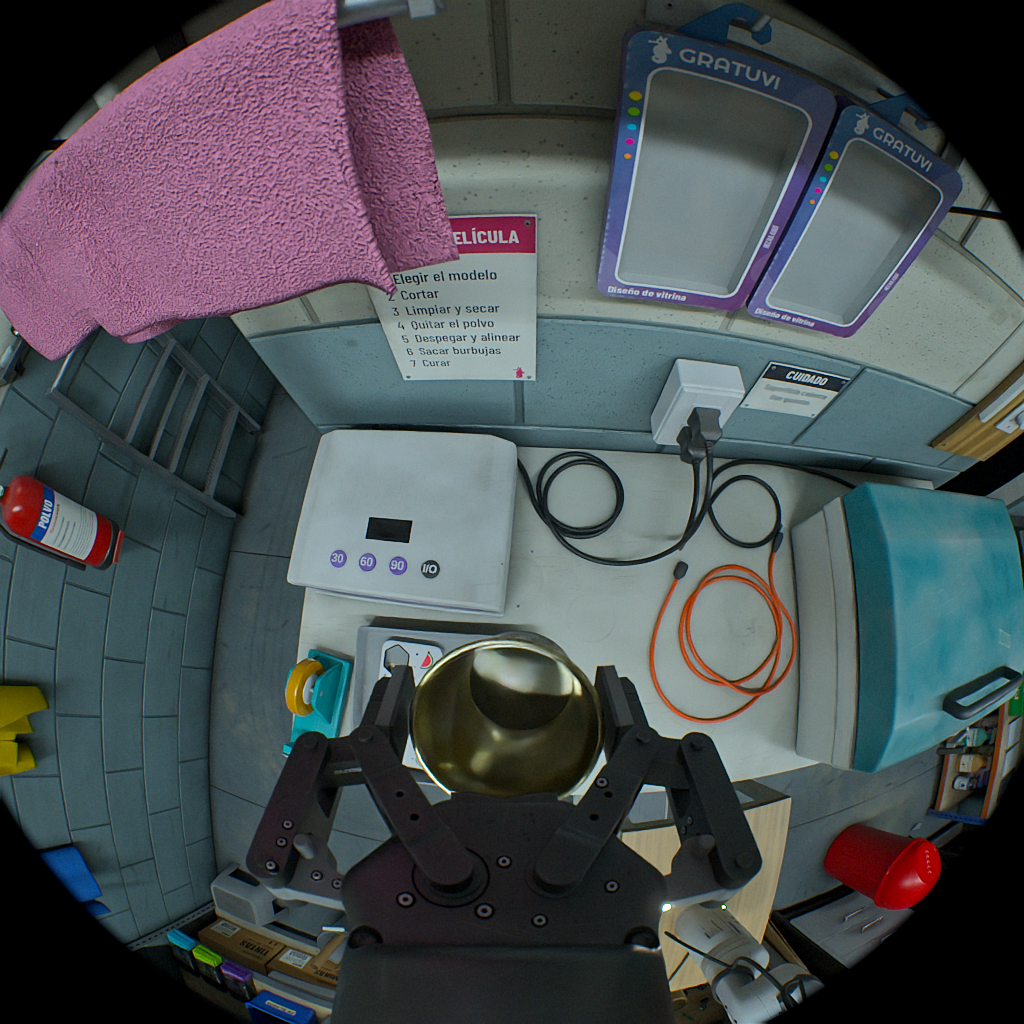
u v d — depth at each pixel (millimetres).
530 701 220
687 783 115
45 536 582
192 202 80
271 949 800
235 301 123
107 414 882
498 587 451
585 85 158
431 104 176
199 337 1266
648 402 479
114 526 831
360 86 72
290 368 446
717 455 582
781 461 574
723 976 225
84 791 591
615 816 89
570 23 117
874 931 423
